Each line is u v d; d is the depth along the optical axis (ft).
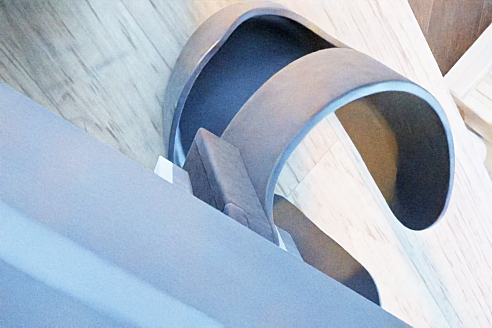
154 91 0.821
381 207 1.001
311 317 0.217
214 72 0.829
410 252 1.051
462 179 1.034
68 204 0.184
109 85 0.800
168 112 0.761
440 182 0.649
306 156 0.926
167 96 0.788
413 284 1.077
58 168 0.199
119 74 0.799
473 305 1.141
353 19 0.876
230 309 0.189
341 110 0.845
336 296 0.245
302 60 0.560
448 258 1.083
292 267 0.243
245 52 0.833
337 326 0.223
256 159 0.470
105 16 0.770
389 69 0.551
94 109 0.804
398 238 1.033
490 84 3.859
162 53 0.808
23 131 0.206
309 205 0.957
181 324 0.174
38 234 0.166
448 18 4.471
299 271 0.244
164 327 0.172
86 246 0.171
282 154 0.451
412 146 0.684
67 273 0.166
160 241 0.198
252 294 0.205
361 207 0.989
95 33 0.773
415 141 0.673
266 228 0.401
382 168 0.761
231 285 0.202
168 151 0.736
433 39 4.490
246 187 0.439
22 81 0.765
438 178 0.650
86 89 0.793
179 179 0.417
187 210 0.230
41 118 0.222
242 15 0.744
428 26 4.442
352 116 0.817
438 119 0.576
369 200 0.989
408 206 0.714
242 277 0.211
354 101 0.799
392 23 0.898
